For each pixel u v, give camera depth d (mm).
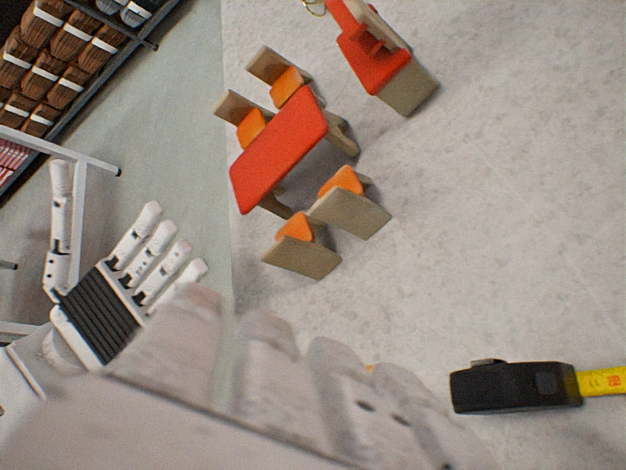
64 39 2657
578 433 277
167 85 2545
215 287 1862
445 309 350
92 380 50
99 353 467
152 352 82
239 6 645
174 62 2555
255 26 607
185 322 101
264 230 502
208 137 2154
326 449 76
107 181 2758
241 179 457
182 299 117
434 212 375
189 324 101
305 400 90
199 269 413
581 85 323
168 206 2241
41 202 3420
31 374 451
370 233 406
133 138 2665
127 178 2596
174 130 2377
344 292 414
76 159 2500
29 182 3713
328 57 500
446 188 373
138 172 2526
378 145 428
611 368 267
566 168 317
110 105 3000
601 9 326
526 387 257
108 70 2830
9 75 2830
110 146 2848
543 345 301
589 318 288
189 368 82
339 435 94
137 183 2504
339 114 470
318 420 84
